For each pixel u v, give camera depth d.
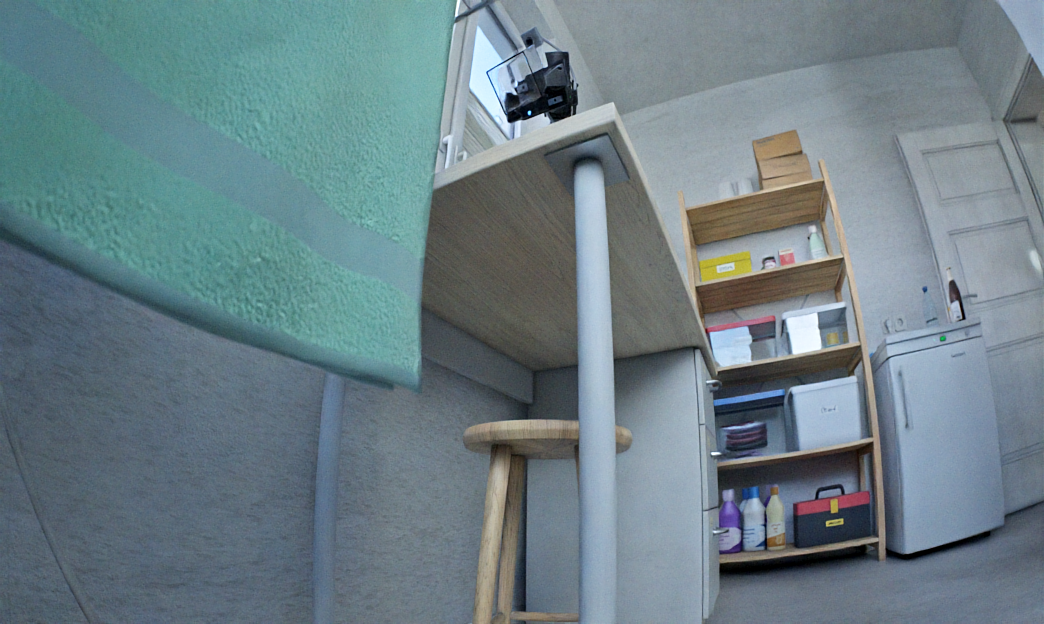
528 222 0.699
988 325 1.551
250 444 0.616
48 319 0.326
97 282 0.158
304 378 0.739
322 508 0.634
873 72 2.327
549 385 1.405
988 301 1.579
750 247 2.543
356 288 0.330
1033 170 1.477
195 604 0.463
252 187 0.241
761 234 2.526
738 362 2.119
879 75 2.299
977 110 1.845
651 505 1.154
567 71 0.759
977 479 1.165
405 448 0.955
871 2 1.984
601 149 0.541
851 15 2.124
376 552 0.824
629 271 0.836
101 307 0.405
